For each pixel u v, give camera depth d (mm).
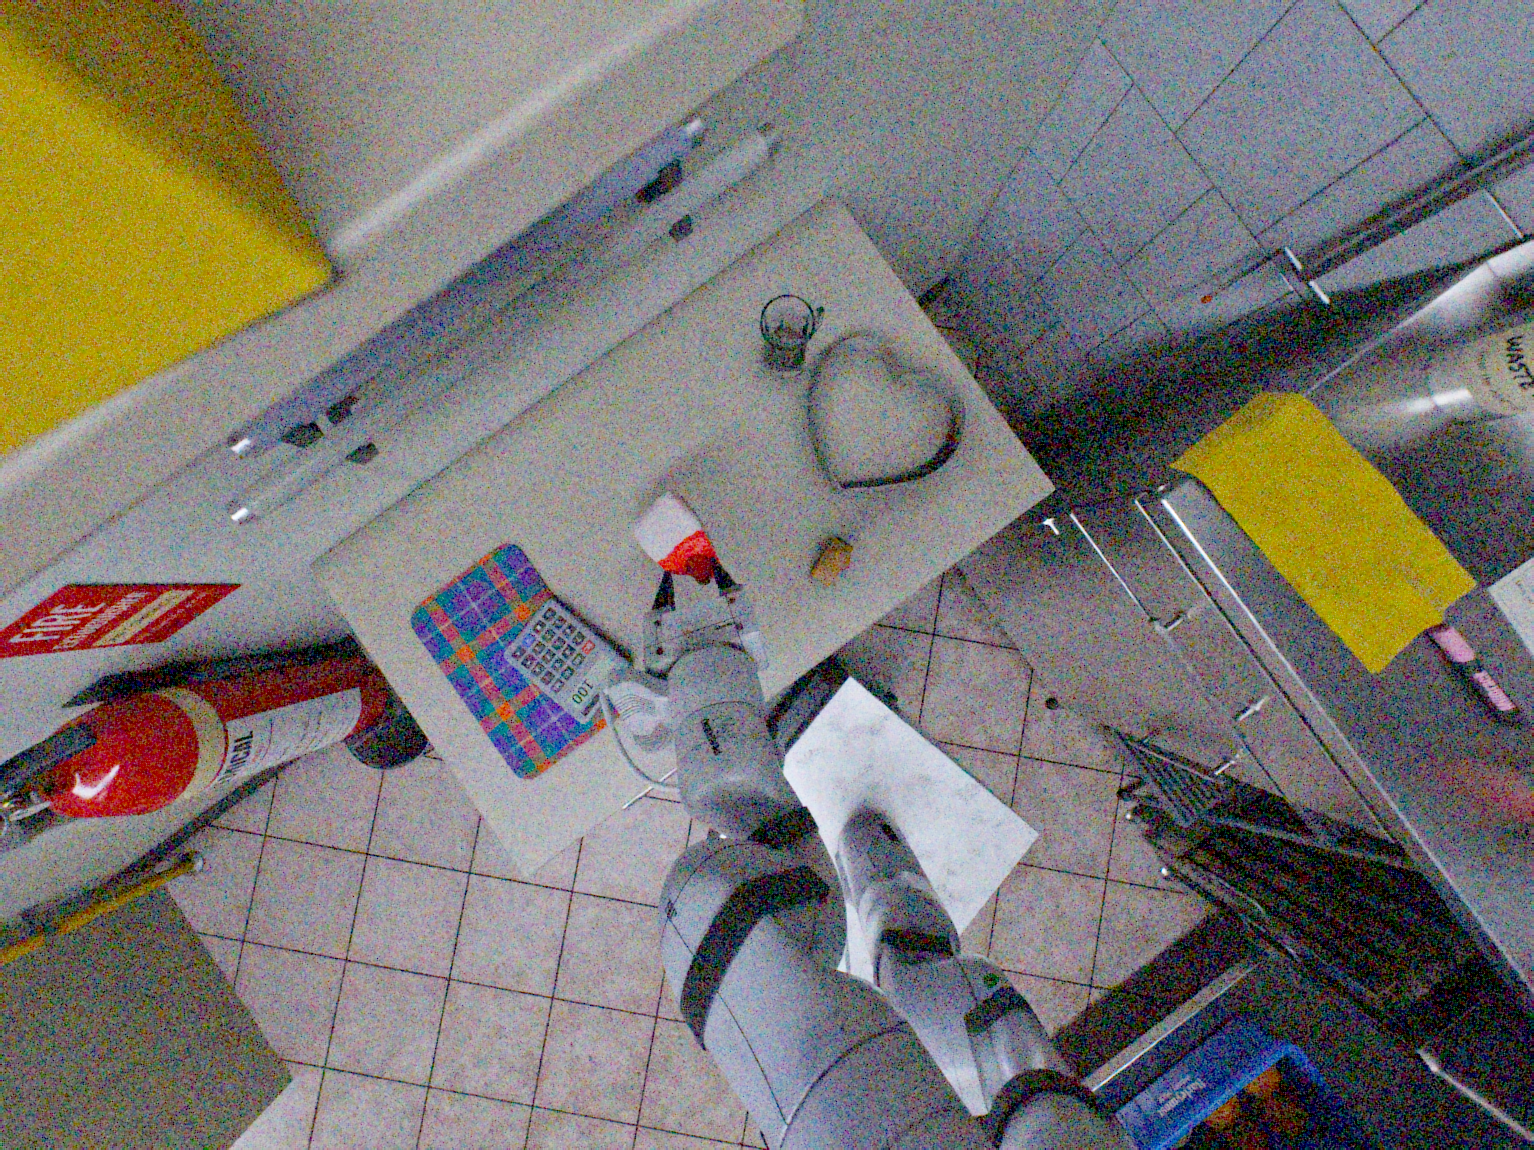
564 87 82
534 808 667
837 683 722
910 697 1464
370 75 81
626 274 587
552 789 668
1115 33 765
